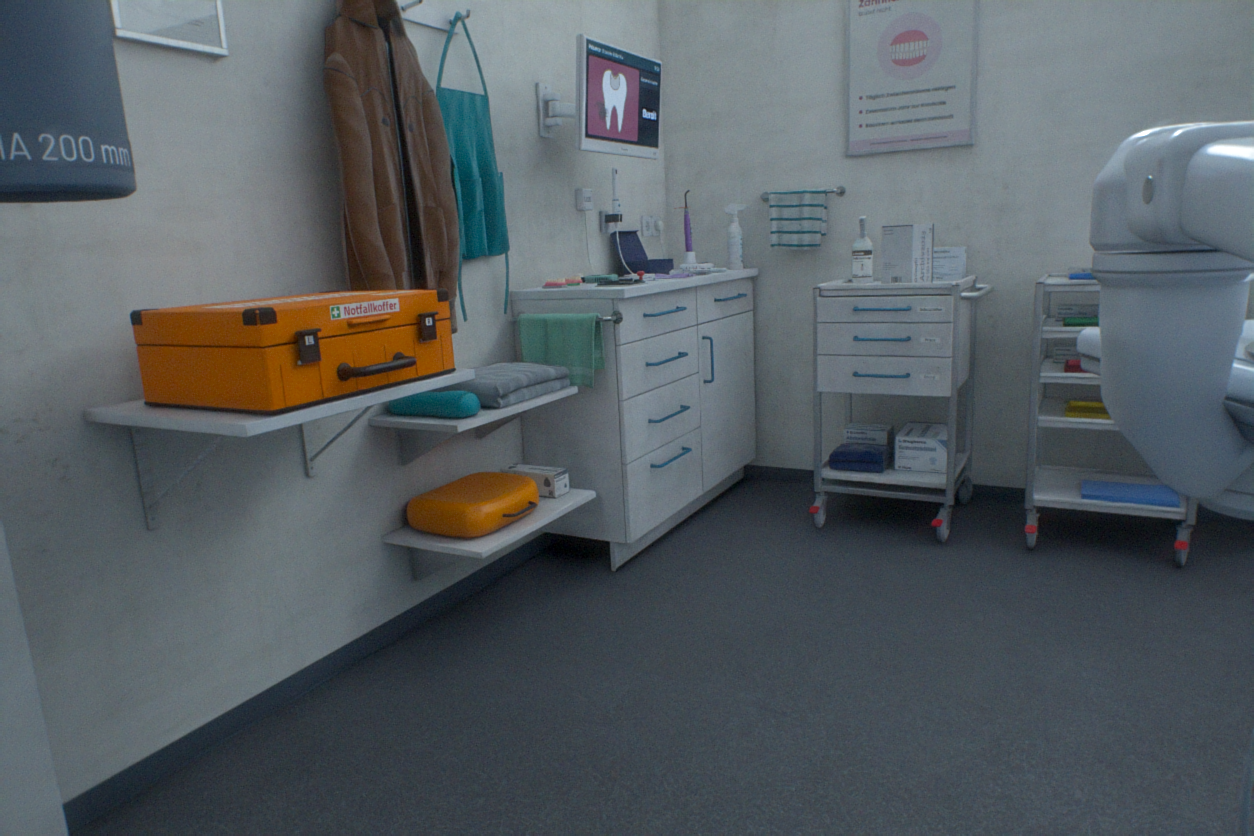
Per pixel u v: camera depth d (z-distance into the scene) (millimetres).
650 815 1562
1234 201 455
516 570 2778
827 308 2856
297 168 1970
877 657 2093
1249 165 444
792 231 3305
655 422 2723
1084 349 974
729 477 3535
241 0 1821
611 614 2413
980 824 1494
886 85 3088
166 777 1755
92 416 1570
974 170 3022
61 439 1552
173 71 1698
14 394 1481
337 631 2154
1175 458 727
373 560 2250
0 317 1455
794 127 3295
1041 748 1700
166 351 1512
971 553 2720
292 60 1942
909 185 3137
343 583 2163
